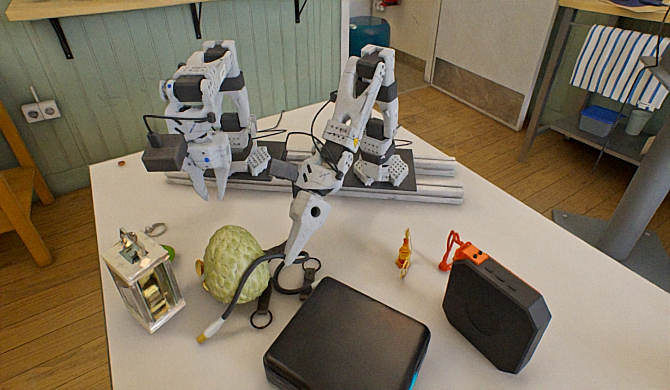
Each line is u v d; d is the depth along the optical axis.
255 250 0.520
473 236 0.653
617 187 2.036
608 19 2.132
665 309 0.533
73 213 1.883
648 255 1.618
